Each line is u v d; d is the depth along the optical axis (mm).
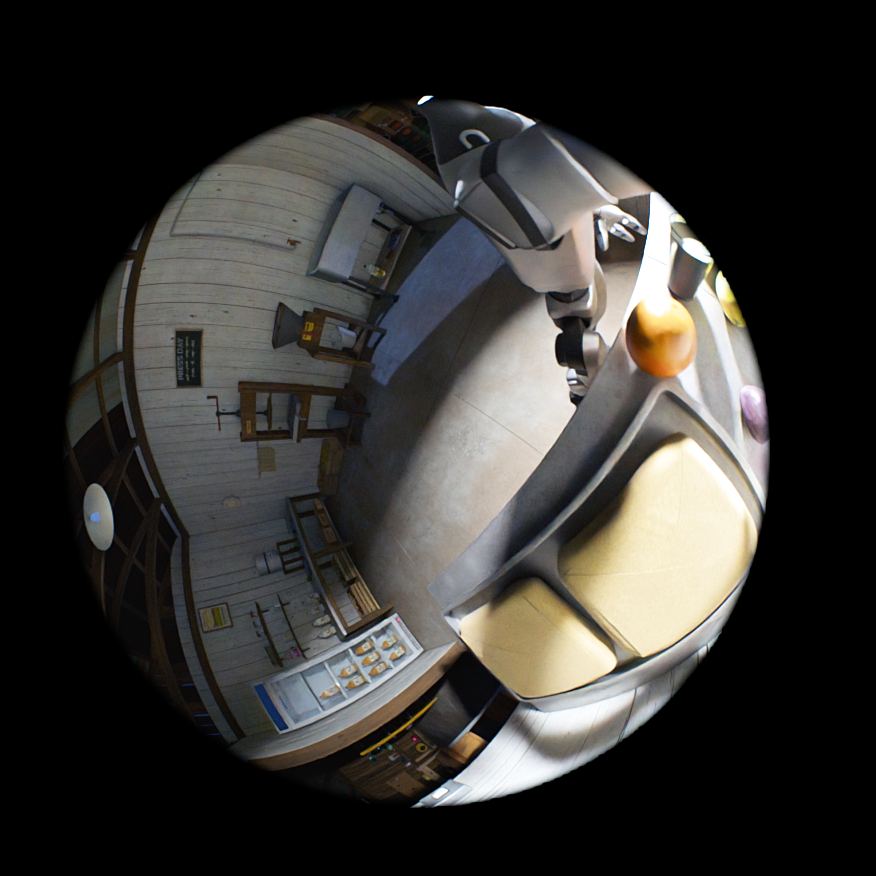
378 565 2461
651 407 161
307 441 2719
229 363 1521
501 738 225
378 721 783
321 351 1994
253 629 1662
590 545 207
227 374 1565
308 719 837
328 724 781
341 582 2637
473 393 1312
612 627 164
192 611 1311
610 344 699
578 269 164
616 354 203
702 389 112
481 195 71
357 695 1242
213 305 1101
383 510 2223
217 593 1739
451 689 1660
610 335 688
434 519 1669
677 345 94
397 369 1850
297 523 2762
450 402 1455
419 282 1542
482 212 87
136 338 665
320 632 2056
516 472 1149
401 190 962
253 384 1571
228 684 903
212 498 2119
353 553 3016
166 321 842
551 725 179
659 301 94
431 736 2221
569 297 281
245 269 1094
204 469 1865
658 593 125
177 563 1635
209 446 1792
